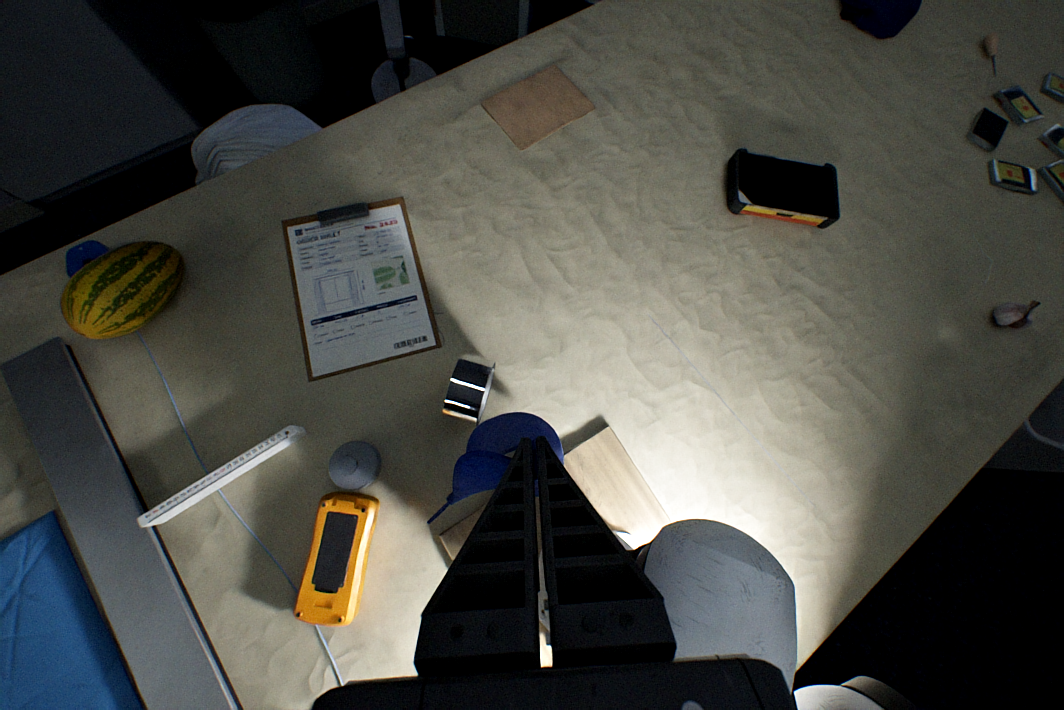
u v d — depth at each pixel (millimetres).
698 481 648
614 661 116
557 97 837
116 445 590
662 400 680
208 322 654
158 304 599
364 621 558
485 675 103
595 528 145
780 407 693
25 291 644
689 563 262
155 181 1617
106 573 532
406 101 807
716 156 833
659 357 701
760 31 945
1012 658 1385
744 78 899
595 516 149
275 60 1549
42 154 1381
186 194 713
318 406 632
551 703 96
